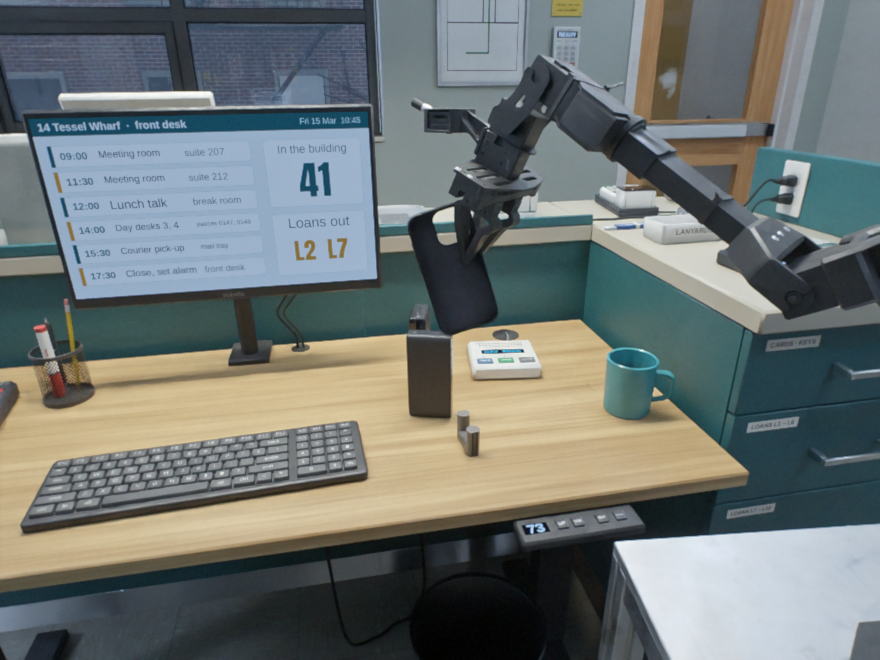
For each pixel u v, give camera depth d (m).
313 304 1.260
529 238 1.285
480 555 1.636
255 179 0.986
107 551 0.696
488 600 1.227
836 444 0.950
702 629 0.572
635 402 0.939
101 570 0.682
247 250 1.029
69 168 0.926
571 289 1.365
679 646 0.555
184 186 0.969
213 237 1.009
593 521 0.765
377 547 1.554
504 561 1.587
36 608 1.425
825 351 0.868
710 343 0.924
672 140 3.121
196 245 1.009
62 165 0.922
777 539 0.683
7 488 0.807
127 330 1.205
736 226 0.477
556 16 2.662
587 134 0.512
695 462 0.847
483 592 1.223
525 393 1.041
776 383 0.874
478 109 2.756
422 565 1.477
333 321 1.283
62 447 0.899
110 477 0.796
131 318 1.197
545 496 0.781
